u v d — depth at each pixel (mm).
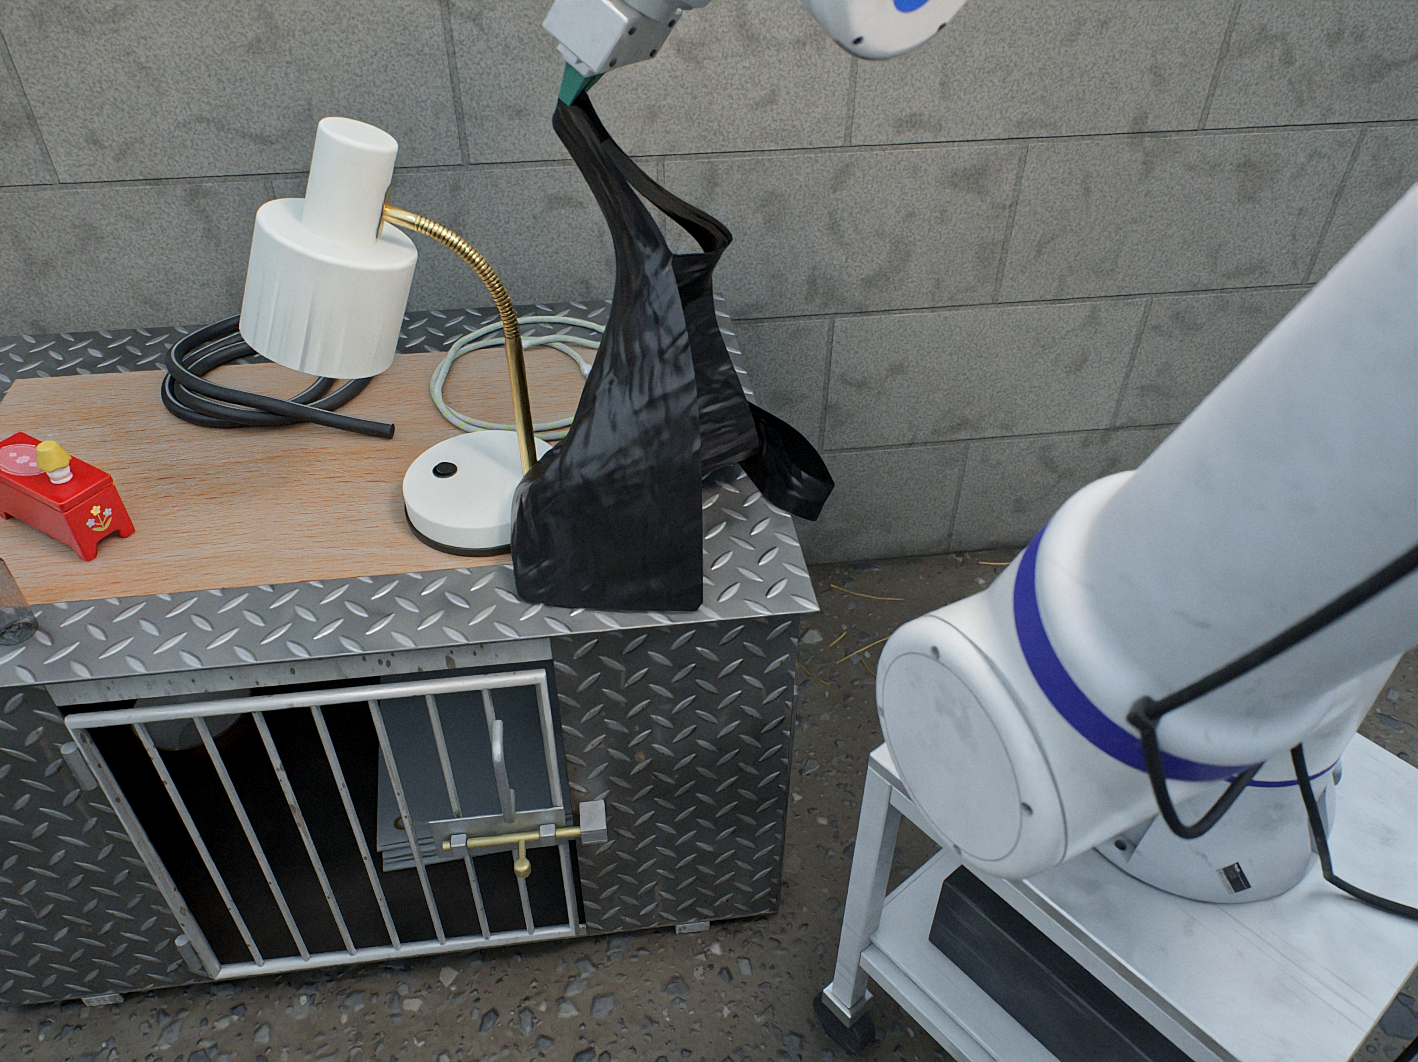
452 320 1310
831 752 1473
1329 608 371
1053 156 1359
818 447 1603
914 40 618
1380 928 760
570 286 1383
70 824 1002
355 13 1149
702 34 1210
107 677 876
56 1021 1189
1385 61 1338
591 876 1170
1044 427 1636
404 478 1019
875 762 873
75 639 906
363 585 957
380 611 933
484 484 1011
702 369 949
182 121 1195
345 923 1244
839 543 1732
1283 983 730
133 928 1118
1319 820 688
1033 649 542
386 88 1201
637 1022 1191
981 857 628
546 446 1056
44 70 1144
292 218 846
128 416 1152
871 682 1568
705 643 962
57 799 978
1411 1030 1189
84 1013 1196
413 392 1189
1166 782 514
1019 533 1771
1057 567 532
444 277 1353
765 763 1084
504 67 1204
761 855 1188
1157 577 469
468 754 1365
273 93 1189
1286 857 754
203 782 1391
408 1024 1188
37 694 893
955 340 1515
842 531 1716
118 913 1099
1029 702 555
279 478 1072
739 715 1031
